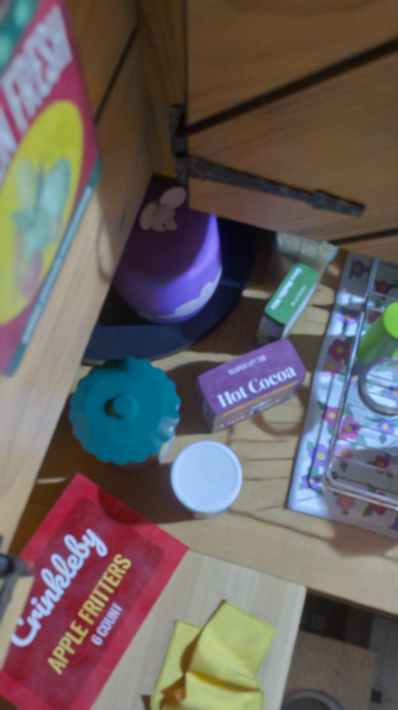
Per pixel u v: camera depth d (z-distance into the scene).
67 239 0.351
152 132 0.485
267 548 0.841
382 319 0.798
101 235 0.438
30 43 0.247
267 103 0.389
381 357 0.801
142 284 0.794
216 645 0.794
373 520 0.851
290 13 0.323
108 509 0.800
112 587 0.768
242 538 0.845
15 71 0.241
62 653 0.742
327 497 0.860
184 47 0.368
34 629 0.750
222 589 0.822
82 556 0.779
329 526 0.852
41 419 0.421
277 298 0.820
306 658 1.253
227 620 0.803
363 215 0.466
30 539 0.838
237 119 0.409
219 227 0.976
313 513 0.852
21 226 0.286
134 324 0.917
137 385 0.762
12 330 0.310
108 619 0.755
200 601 0.816
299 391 0.917
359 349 0.893
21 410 0.378
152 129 0.482
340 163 0.420
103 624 0.753
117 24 0.355
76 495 0.805
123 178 0.452
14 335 0.314
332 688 1.235
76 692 0.728
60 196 0.322
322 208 0.469
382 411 0.776
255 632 0.802
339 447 0.885
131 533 0.790
